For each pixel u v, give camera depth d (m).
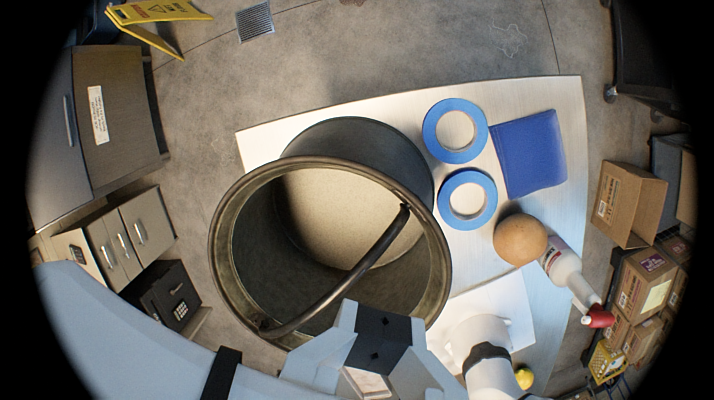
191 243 1.783
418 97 0.544
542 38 1.202
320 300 0.284
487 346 0.588
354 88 1.398
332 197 0.608
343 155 0.370
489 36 1.243
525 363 0.758
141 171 1.269
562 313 0.683
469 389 0.531
